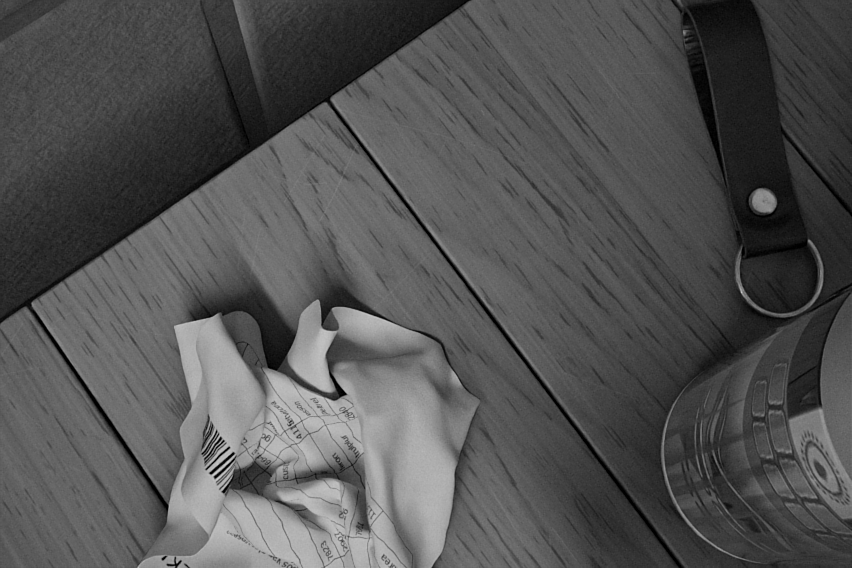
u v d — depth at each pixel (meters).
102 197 0.539
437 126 0.423
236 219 0.414
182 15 0.447
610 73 0.429
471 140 0.422
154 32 0.444
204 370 0.369
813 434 0.259
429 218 0.416
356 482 0.391
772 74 0.411
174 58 0.472
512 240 0.415
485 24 0.432
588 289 0.411
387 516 0.361
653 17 0.435
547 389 0.405
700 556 0.392
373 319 0.405
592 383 0.404
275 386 0.377
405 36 0.612
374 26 0.574
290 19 0.508
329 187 0.417
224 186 0.416
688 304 0.411
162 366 0.402
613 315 0.410
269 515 0.371
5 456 0.394
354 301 0.408
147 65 0.462
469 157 0.421
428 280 0.411
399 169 0.419
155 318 0.405
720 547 0.385
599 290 0.411
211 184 0.416
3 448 0.394
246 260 0.411
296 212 0.415
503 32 0.432
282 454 0.390
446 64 0.429
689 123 0.426
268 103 0.569
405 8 0.580
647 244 0.416
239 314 0.400
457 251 0.413
